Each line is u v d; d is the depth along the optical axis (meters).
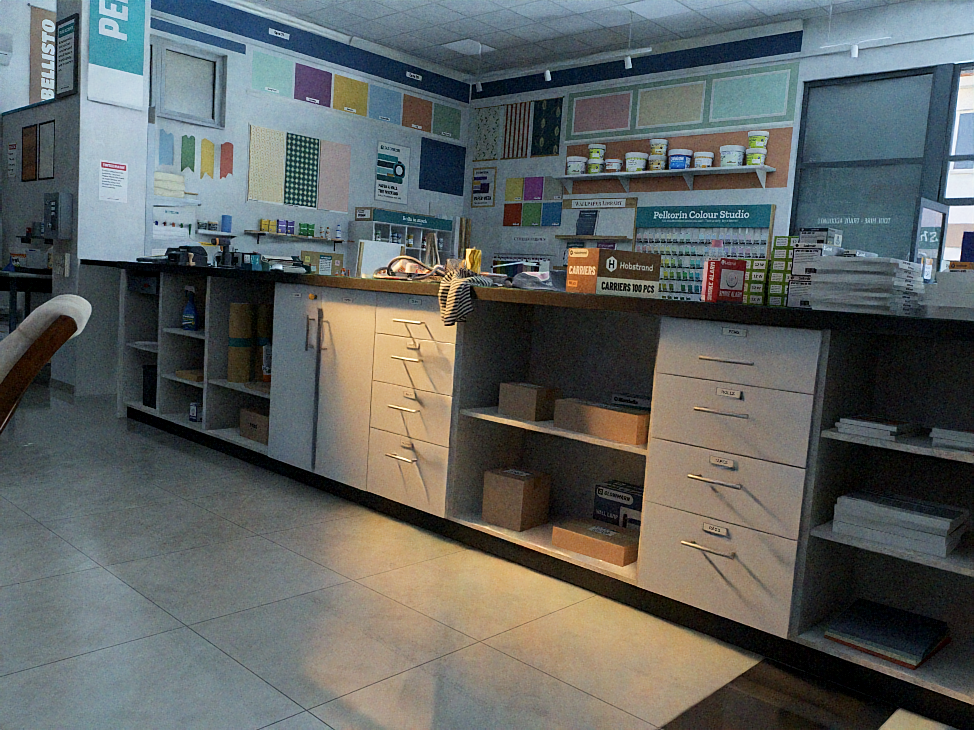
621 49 10.831
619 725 1.963
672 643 2.449
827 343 2.218
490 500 3.177
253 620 2.409
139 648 2.187
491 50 11.299
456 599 2.675
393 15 10.100
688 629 2.560
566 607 2.671
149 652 2.168
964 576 2.377
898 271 2.120
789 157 9.410
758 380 2.334
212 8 9.661
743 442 2.370
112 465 4.109
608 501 3.066
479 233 12.821
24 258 7.000
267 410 4.499
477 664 2.228
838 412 2.326
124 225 6.217
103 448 4.464
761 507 2.338
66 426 4.974
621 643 2.424
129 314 5.317
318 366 3.795
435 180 12.555
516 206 12.251
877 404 2.529
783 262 2.546
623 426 2.734
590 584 2.832
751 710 2.078
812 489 2.256
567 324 3.349
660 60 10.534
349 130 11.287
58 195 5.949
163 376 4.962
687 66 10.272
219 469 4.176
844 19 8.954
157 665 2.101
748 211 9.689
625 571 2.738
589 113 11.320
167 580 2.669
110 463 4.146
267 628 2.362
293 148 10.643
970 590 2.367
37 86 8.396
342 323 3.671
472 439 3.284
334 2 9.766
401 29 10.645
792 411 2.269
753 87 9.686
